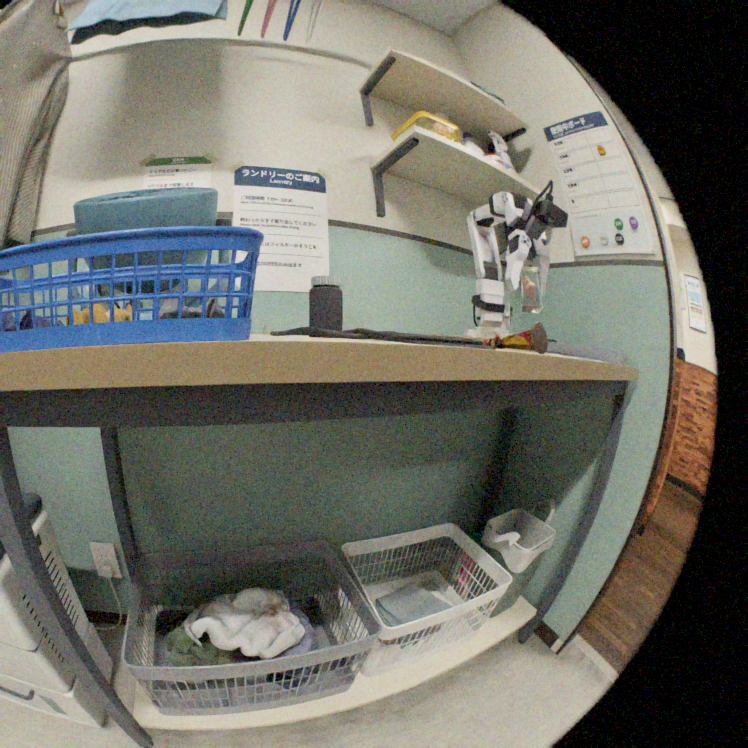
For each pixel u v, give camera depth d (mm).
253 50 521
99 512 701
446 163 513
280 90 565
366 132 615
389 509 817
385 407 268
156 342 220
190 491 722
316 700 456
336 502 784
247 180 609
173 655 485
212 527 748
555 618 476
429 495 834
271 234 640
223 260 445
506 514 675
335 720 468
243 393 248
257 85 554
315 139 607
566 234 521
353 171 635
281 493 756
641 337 332
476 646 499
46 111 419
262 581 804
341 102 589
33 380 192
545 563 601
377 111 604
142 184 579
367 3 474
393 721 427
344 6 480
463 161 481
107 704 306
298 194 629
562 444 621
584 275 495
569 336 588
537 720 198
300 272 664
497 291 467
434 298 723
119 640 711
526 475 757
